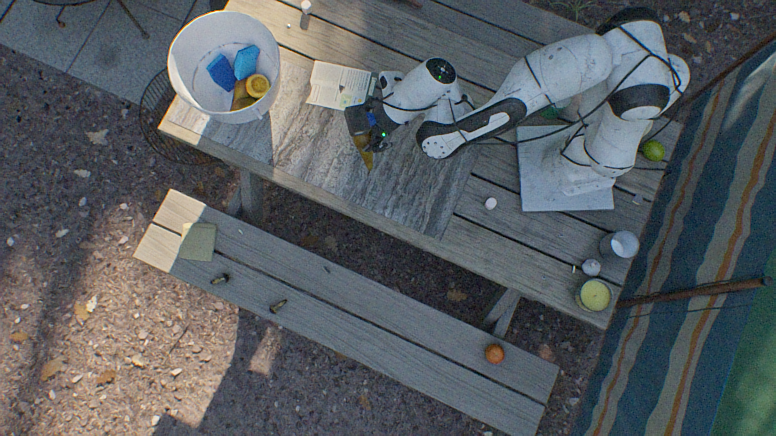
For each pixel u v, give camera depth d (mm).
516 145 1784
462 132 1196
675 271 1981
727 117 2100
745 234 1654
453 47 1846
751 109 1949
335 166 1762
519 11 2193
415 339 1938
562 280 1690
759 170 1712
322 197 1743
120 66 2630
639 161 1766
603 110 1374
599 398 2122
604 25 1091
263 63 1744
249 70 1737
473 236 1717
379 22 1865
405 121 1339
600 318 1667
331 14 1870
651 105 1048
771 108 1816
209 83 1749
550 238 1716
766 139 1752
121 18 2680
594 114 1386
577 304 1675
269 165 1764
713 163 2037
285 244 2006
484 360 1924
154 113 2547
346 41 1851
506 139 1782
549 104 1129
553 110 1725
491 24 2194
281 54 1841
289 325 1948
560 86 1088
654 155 1719
